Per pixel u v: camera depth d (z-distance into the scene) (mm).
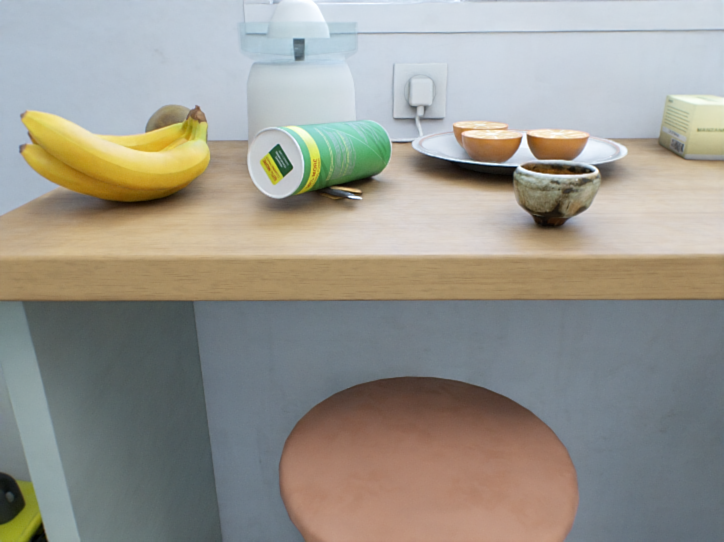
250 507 1263
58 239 501
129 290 473
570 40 911
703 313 1081
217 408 1170
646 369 1126
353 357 1123
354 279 468
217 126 965
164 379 924
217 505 1248
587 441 1190
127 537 781
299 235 507
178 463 992
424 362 1126
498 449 643
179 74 936
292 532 1287
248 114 763
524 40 912
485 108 950
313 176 564
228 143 938
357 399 736
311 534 554
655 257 458
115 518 744
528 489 588
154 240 497
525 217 552
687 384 1138
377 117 957
